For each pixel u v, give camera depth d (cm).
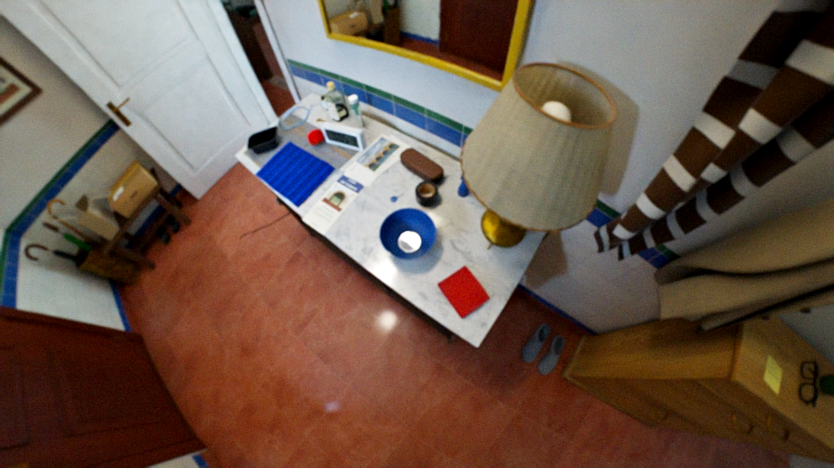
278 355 130.2
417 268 71.8
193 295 143.4
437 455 108.2
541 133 34.6
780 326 36.7
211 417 108.5
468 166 50.0
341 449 108.3
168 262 153.8
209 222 169.8
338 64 86.1
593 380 101.7
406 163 84.3
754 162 23.0
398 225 75.1
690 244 51.4
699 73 27.6
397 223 74.8
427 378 127.3
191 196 181.9
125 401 77.0
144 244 146.5
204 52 120.6
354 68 83.3
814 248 18.2
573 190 39.8
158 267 151.6
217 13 113.0
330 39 77.0
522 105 34.8
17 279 57.6
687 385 51.3
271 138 94.9
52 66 58.4
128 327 119.1
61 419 43.7
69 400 51.4
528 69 40.1
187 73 119.9
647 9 26.4
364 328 139.2
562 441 108.1
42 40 44.9
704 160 28.1
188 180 162.5
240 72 155.5
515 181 41.5
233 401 115.1
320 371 127.5
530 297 139.0
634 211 45.4
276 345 132.7
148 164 139.9
